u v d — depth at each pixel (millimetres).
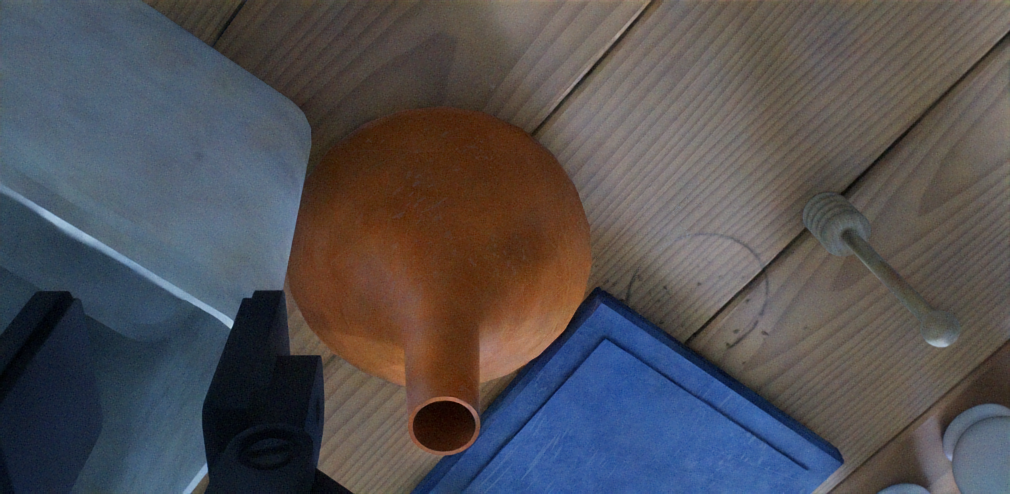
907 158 399
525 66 375
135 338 413
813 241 413
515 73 376
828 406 451
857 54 379
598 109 384
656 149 392
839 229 381
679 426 435
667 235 409
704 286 420
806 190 403
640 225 407
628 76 379
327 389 435
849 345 437
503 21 368
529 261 362
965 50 380
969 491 431
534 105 382
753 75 381
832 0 369
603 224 406
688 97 384
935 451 465
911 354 440
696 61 377
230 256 233
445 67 374
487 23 368
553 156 385
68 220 198
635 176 397
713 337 432
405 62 373
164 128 271
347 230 361
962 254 419
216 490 120
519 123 385
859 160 398
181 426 278
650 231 408
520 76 377
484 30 369
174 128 276
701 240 411
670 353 419
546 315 383
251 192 274
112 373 389
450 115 369
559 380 423
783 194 403
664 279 418
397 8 364
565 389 424
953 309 431
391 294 344
